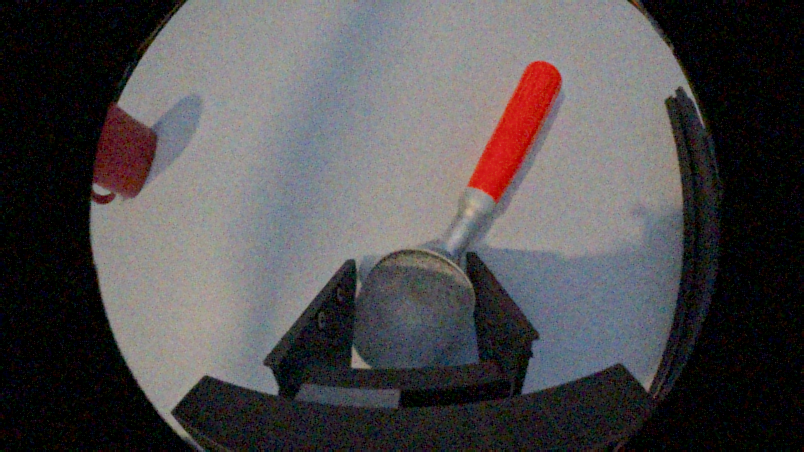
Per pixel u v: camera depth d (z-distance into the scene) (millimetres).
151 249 143
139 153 139
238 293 134
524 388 115
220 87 168
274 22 180
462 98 150
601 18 169
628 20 173
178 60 191
